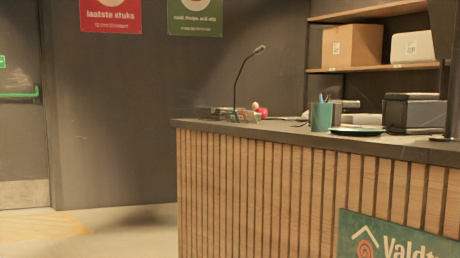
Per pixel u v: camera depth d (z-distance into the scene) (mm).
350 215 1862
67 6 5324
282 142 2161
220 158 2699
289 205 2208
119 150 5799
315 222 2061
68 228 4988
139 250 4298
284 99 6375
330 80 6083
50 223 5176
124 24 5547
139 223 5174
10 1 5319
